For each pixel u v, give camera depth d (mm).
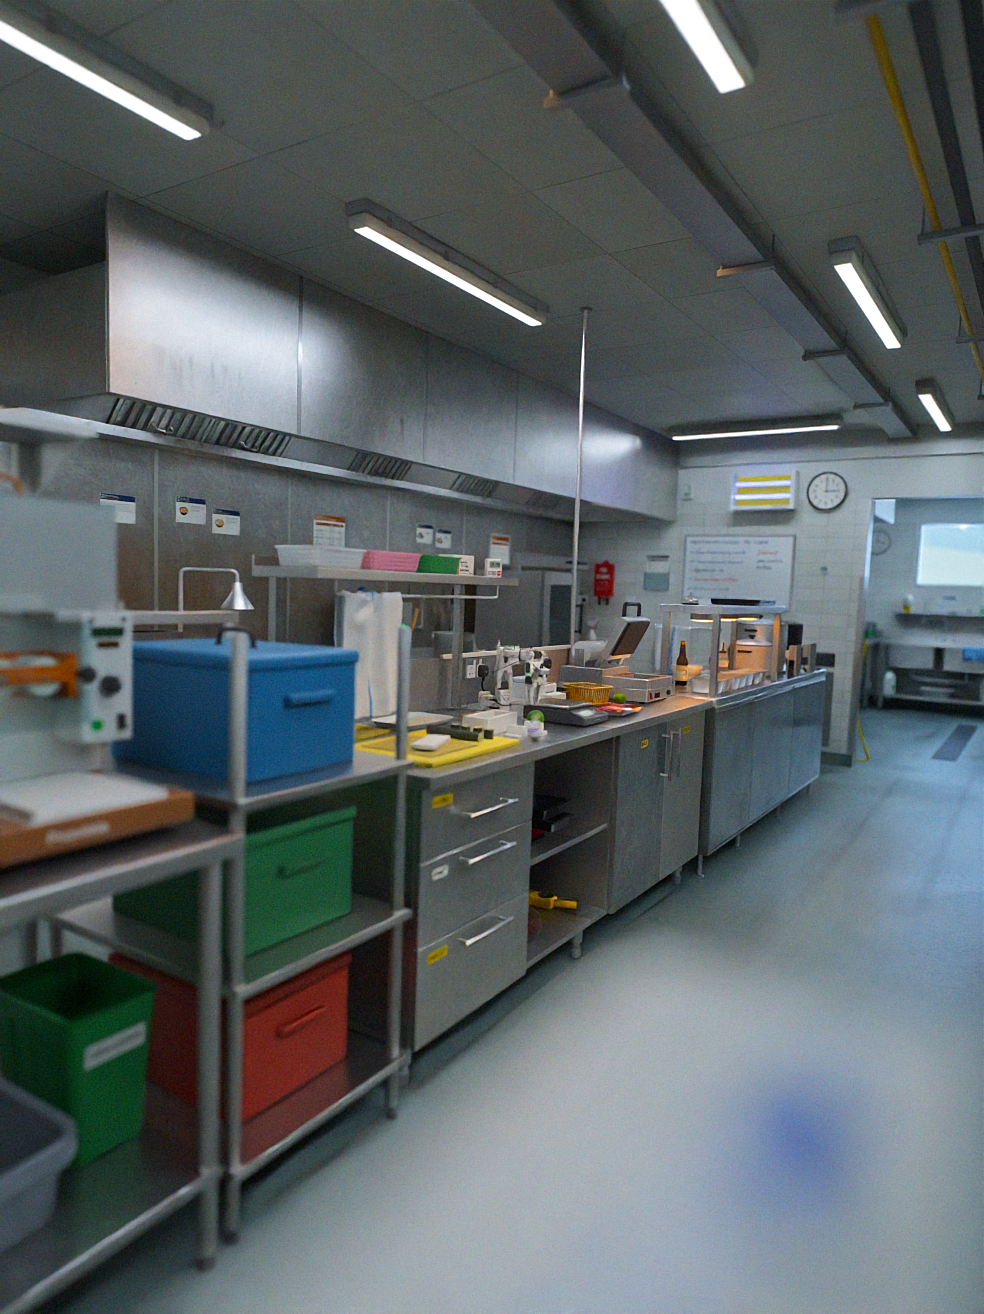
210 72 2250
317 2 1965
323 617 5385
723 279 3582
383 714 2619
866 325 4126
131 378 3071
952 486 6347
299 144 2599
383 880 2235
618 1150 169
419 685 3186
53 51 2047
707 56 1972
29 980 1809
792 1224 137
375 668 2606
